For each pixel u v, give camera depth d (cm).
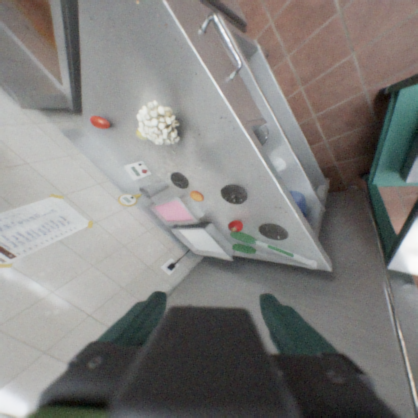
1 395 43.9
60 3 34.7
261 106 56.8
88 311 59.4
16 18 53.5
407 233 31.3
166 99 36.3
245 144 33.1
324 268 45.7
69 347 54.2
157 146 50.2
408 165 60.0
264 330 41.8
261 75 72.4
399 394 24.6
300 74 76.1
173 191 64.8
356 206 72.5
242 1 70.6
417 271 35.3
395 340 29.9
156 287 77.2
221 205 52.8
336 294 42.0
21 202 55.2
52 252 57.1
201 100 31.9
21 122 60.2
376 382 26.6
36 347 49.7
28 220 55.1
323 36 65.0
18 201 54.8
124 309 66.8
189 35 26.3
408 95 52.2
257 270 63.3
